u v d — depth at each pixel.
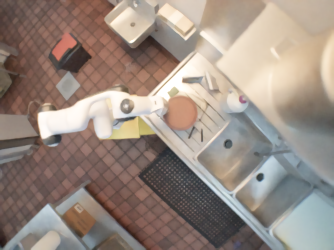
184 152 1.243
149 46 2.290
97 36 2.422
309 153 0.412
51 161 2.307
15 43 2.681
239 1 0.612
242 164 1.351
